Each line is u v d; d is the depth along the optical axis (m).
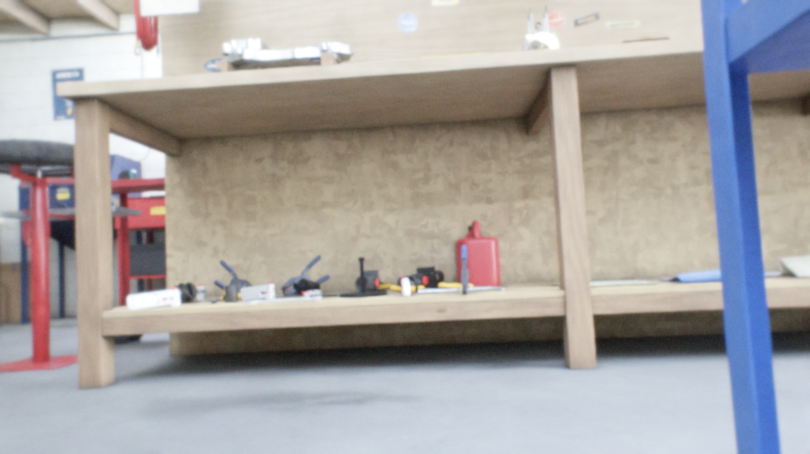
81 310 1.731
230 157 2.339
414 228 2.274
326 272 2.288
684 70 1.782
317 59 1.946
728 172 0.417
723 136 0.422
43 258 2.298
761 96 2.147
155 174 4.947
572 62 1.650
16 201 5.015
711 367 1.577
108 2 4.816
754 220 0.435
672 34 2.248
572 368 1.627
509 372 1.629
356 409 1.298
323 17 2.344
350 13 2.338
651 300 1.628
